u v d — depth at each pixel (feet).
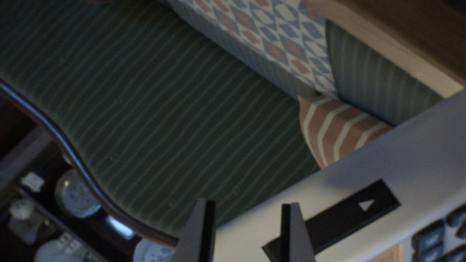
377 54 6.677
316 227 0.841
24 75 9.284
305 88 8.119
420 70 1.842
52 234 15.594
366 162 0.860
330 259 0.834
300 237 0.748
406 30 1.805
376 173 0.856
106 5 9.287
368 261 0.872
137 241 15.420
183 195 8.775
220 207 8.666
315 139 7.418
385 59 6.657
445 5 1.814
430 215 0.839
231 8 7.694
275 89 8.818
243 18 7.690
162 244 8.865
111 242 15.456
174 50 9.056
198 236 0.747
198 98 8.908
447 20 1.804
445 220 0.862
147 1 9.234
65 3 9.428
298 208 0.781
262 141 8.719
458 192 0.840
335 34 6.834
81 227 15.585
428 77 1.843
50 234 15.597
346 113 7.319
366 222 0.838
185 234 0.748
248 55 8.462
